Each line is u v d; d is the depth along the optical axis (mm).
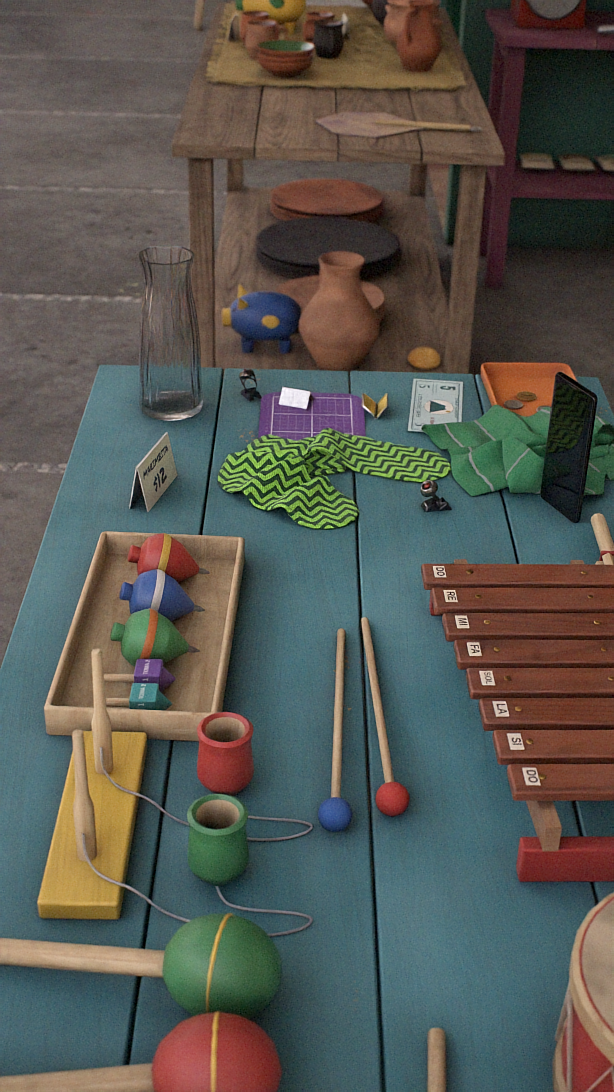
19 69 6512
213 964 915
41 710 1240
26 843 1096
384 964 1000
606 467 1658
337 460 1641
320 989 980
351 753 1201
